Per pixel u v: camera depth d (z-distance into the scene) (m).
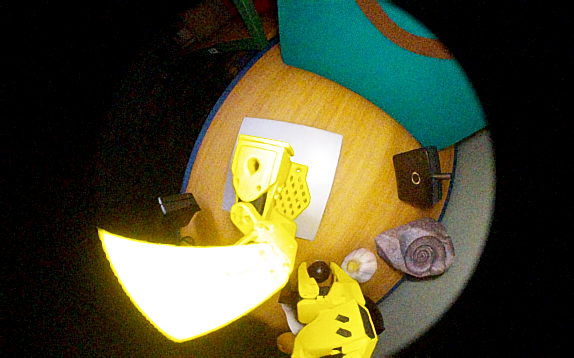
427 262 0.071
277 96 0.173
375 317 0.077
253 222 0.092
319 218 0.159
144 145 0.848
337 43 0.086
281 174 0.108
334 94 0.161
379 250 0.147
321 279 0.131
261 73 0.176
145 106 0.655
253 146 0.097
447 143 0.083
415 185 0.105
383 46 0.056
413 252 0.103
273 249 0.054
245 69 0.182
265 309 0.186
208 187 0.192
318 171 0.159
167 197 0.113
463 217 0.072
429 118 0.087
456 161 0.118
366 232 0.158
